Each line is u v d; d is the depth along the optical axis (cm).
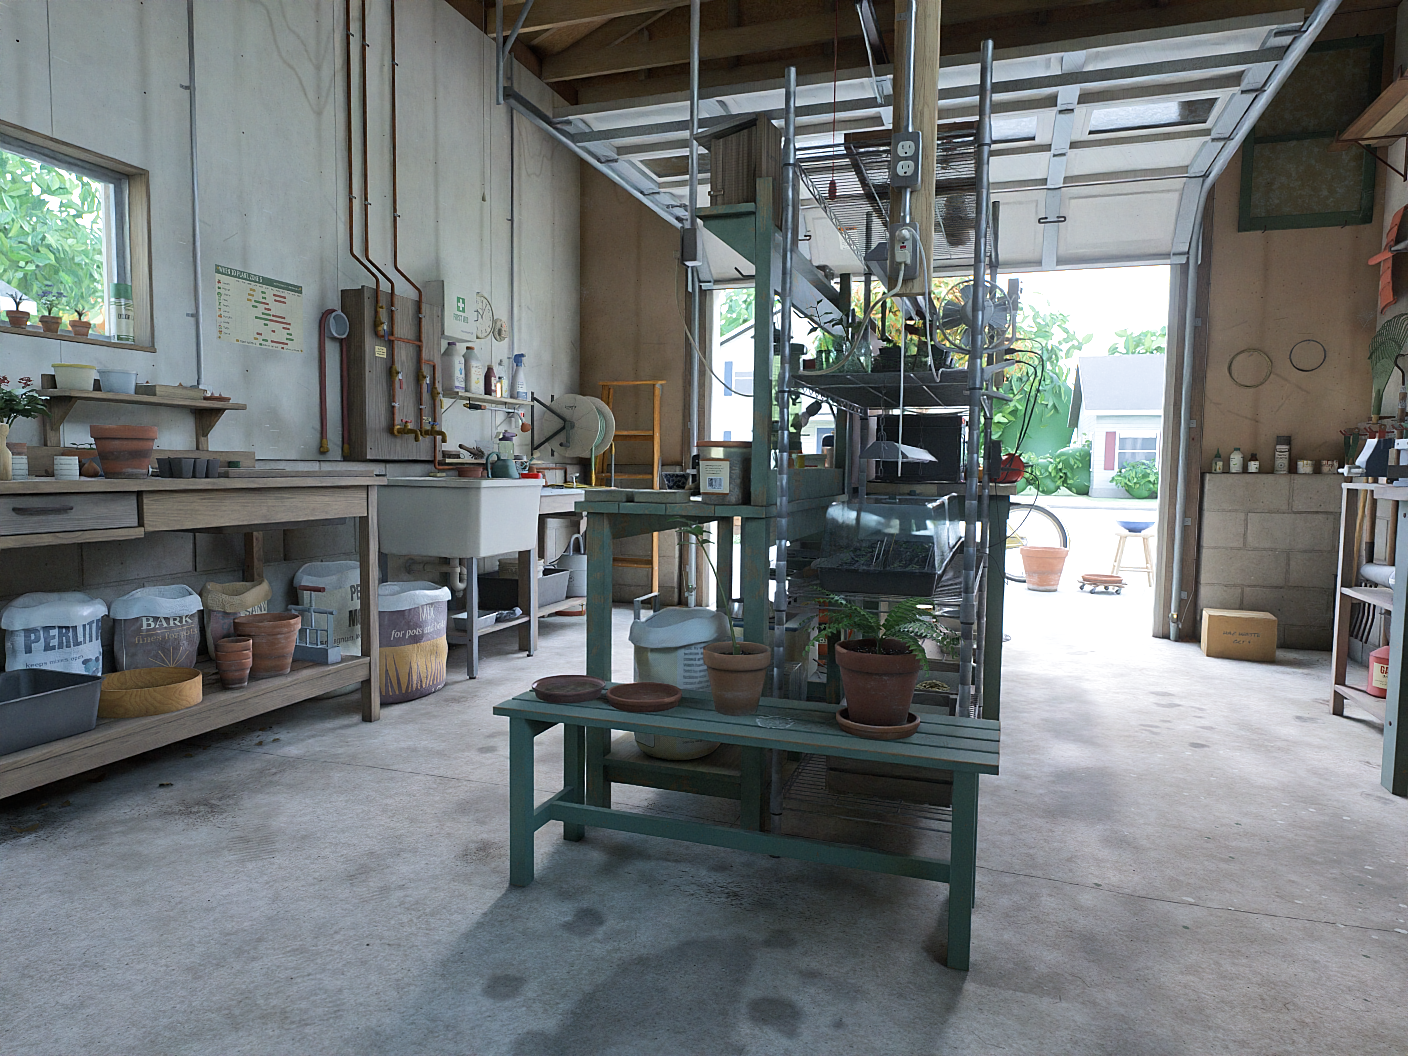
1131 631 515.7
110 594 284.9
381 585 349.7
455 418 474.7
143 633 273.4
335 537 379.3
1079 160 433.4
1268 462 477.8
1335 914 187.7
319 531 370.3
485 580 453.6
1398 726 256.8
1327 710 349.3
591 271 600.7
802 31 493.2
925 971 164.4
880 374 197.2
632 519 245.1
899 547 258.3
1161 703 356.5
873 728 173.4
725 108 371.5
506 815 234.5
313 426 378.3
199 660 304.8
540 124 376.8
